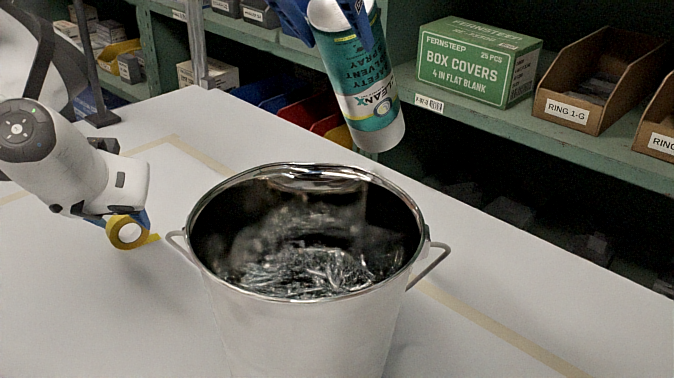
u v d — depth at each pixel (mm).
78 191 681
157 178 1132
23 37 645
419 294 870
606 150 1018
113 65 2230
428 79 1246
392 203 691
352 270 776
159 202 1062
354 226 746
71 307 833
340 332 564
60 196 669
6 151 584
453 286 886
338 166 725
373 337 601
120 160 737
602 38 1256
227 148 1239
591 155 1018
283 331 555
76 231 984
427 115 1544
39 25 653
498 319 829
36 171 602
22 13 638
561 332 810
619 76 1236
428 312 838
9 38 645
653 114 1032
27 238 965
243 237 731
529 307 851
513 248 968
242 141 1267
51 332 792
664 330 817
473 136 1717
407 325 816
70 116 1789
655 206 1432
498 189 1620
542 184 1574
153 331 797
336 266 779
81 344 775
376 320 584
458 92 1206
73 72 682
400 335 800
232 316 576
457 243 976
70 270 900
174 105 1417
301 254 772
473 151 1737
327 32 498
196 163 1183
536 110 1118
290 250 770
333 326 555
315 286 797
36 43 654
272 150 1235
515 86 1141
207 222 663
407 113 1465
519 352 778
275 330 557
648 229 1467
